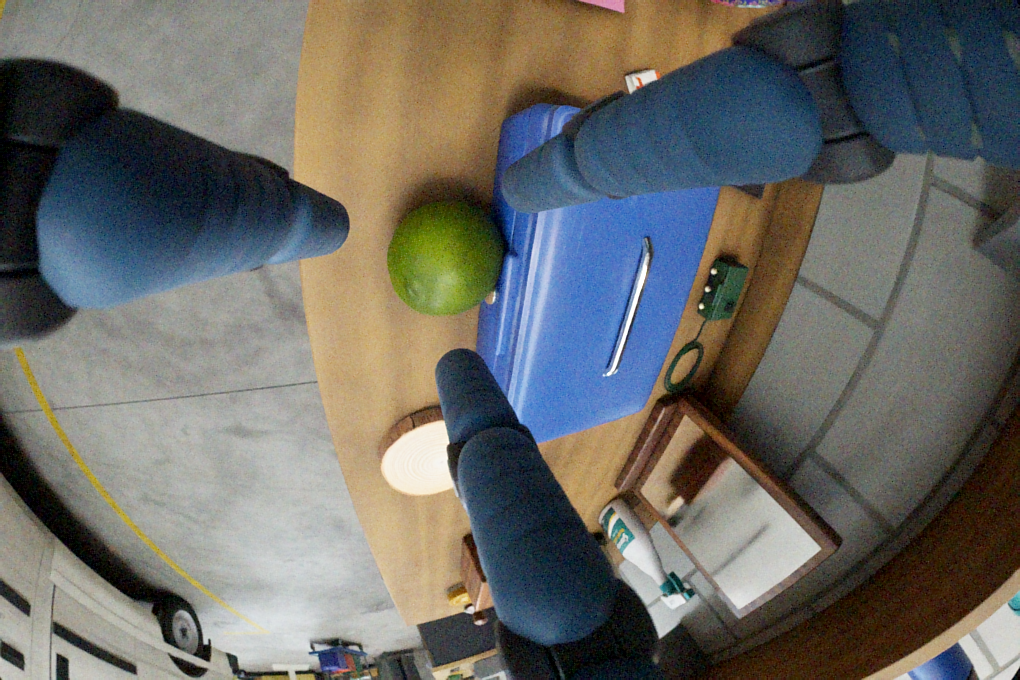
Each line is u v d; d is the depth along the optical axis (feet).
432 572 1.681
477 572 1.397
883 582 0.624
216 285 2.847
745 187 1.079
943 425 0.605
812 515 0.950
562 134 0.192
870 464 0.952
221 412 3.505
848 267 1.057
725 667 1.358
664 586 1.663
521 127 0.586
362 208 0.673
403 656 12.307
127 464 2.960
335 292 0.739
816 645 0.712
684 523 1.599
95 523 2.805
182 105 1.792
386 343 0.864
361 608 7.984
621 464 1.873
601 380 0.872
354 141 0.593
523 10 0.557
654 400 1.636
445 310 0.643
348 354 0.831
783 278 1.349
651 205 0.651
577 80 0.700
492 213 0.778
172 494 3.583
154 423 3.031
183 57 1.523
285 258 0.168
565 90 0.705
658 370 0.980
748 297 1.554
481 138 0.699
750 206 1.232
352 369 0.857
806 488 1.278
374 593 7.643
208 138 2.118
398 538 1.353
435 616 2.213
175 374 2.975
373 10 0.452
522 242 0.641
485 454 0.181
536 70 0.653
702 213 0.729
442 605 2.095
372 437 1.000
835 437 1.154
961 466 0.474
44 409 1.786
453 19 0.523
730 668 1.277
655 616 2.279
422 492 1.145
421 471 1.083
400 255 0.590
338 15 0.430
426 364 0.951
